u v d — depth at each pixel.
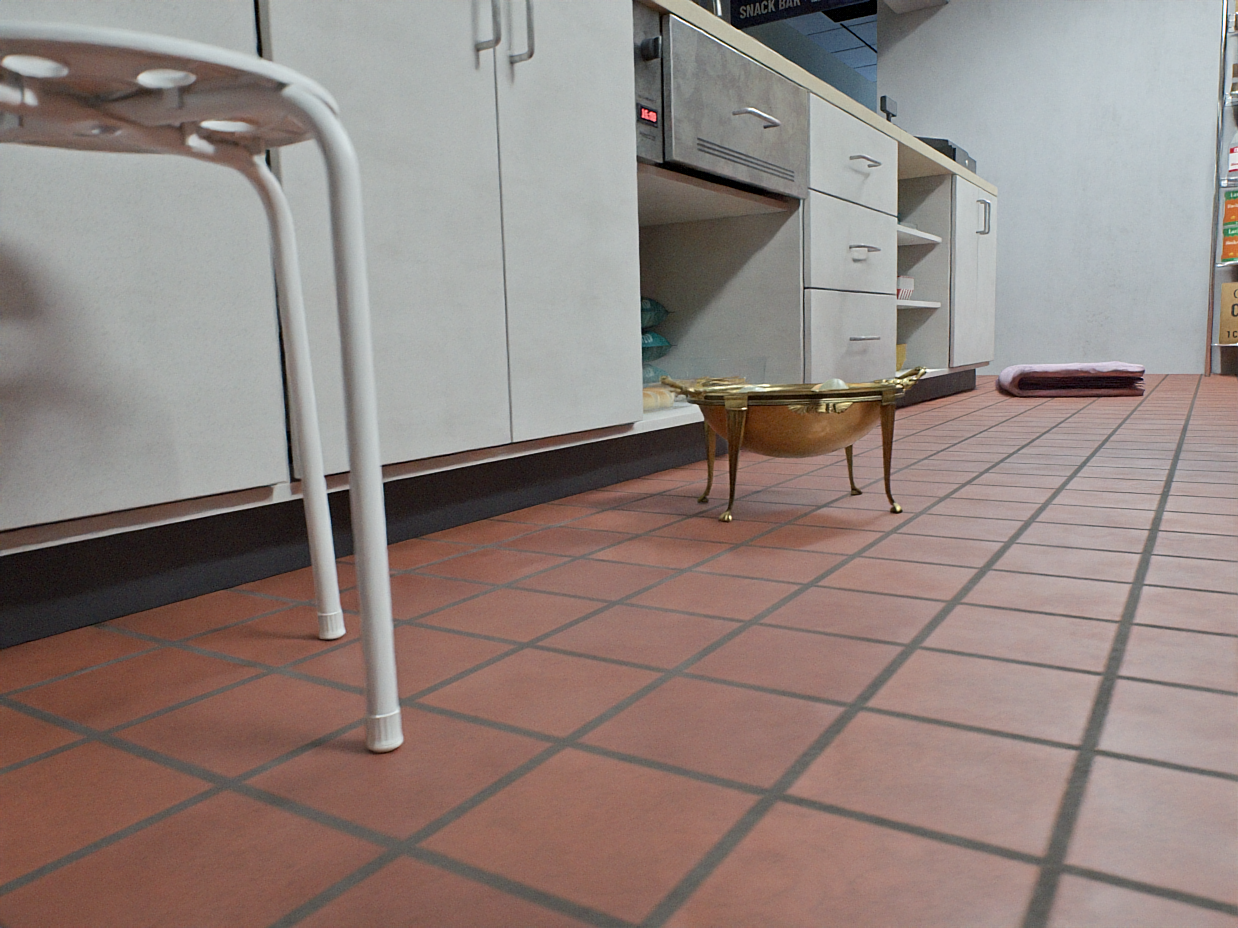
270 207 0.814
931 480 1.708
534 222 1.406
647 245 2.586
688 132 1.797
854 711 0.676
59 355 0.836
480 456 1.356
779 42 7.386
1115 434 2.337
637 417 1.681
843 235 2.557
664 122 1.755
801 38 7.761
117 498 0.886
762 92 2.074
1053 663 0.761
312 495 0.857
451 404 1.269
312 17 1.051
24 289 0.809
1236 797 0.538
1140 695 0.689
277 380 1.032
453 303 1.264
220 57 0.550
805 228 2.360
